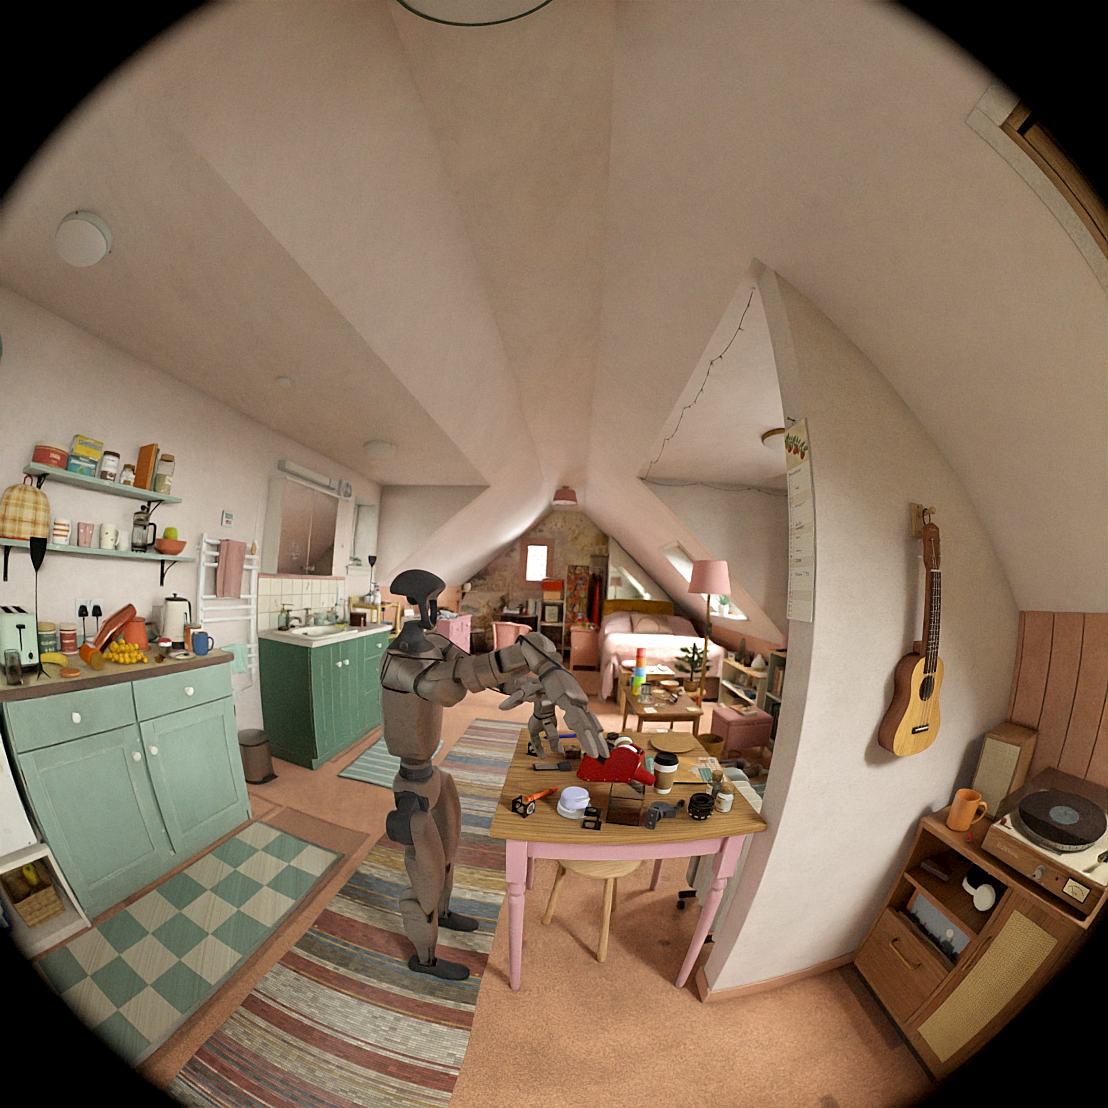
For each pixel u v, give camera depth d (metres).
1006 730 0.489
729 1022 0.484
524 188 0.849
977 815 0.457
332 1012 0.449
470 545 4.827
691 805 0.734
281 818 1.357
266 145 0.363
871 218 0.385
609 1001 0.649
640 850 0.722
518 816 0.755
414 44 0.285
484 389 2.091
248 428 1.779
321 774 1.893
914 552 0.651
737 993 0.580
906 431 0.667
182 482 1.350
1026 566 0.523
